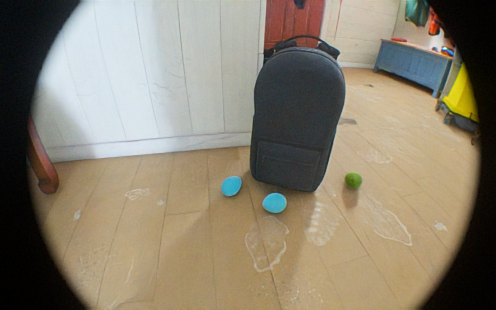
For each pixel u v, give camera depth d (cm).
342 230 57.9
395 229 58.0
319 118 55.0
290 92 53.7
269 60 54.4
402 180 77.6
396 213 63.3
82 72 62.3
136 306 38.5
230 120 85.9
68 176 70.3
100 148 78.6
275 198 59.6
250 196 67.9
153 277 44.3
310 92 52.3
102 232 52.7
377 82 219.0
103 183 68.9
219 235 55.2
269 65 53.3
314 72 49.8
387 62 245.6
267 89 55.2
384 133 111.9
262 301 41.7
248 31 68.2
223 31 66.5
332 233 57.0
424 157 92.8
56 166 74.6
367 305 40.5
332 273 47.2
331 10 236.5
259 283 45.1
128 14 56.8
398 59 228.1
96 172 73.5
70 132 72.4
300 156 59.7
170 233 54.7
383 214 63.0
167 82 71.7
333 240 55.1
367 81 218.3
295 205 65.5
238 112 84.7
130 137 80.1
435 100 183.0
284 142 61.6
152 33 61.8
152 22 59.9
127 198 64.1
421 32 222.4
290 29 241.4
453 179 78.7
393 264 48.6
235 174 76.9
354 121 122.6
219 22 64.7
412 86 222.5
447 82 175.4
